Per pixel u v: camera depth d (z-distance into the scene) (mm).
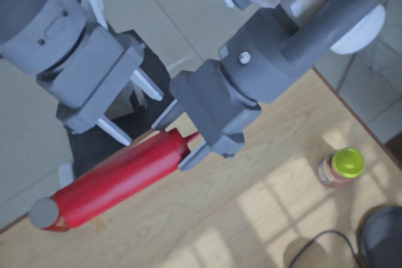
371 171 1007
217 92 491
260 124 1049
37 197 1763
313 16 412
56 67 418
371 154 1019
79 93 435
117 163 535
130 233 977
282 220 977
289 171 1012
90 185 526
